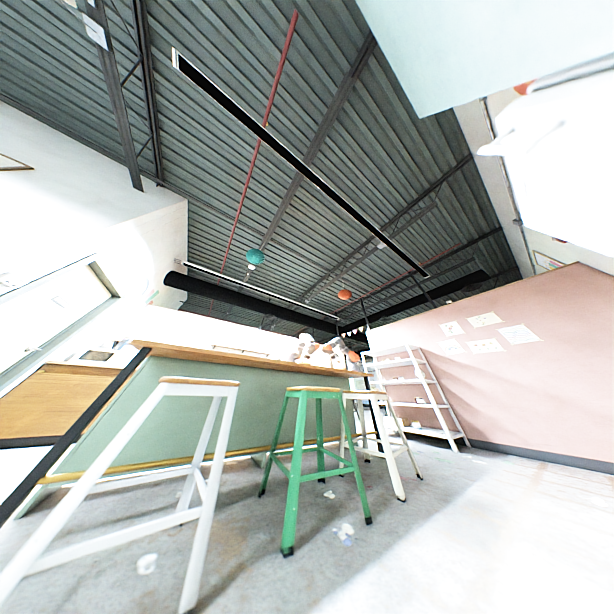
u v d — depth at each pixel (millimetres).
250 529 591
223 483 884
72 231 1280
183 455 916
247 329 3656
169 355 1068
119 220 1559
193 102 1555
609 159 320
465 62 422
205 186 2188
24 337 1351
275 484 891
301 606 380
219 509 687
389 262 3355
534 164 445
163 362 1102
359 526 621
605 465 1185
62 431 1411
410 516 682
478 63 402
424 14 408
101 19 1036
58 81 1471
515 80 373
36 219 1193
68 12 1210
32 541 308
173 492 791
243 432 1128
